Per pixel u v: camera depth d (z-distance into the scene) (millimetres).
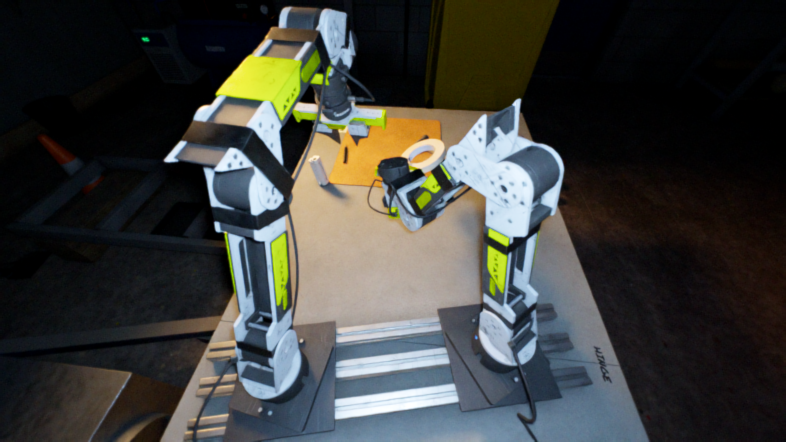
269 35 360
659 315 1407
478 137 300
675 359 1276
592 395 531
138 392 840
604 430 496
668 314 1410
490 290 409
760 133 2421
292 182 350
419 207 469
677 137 2397
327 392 508
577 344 590
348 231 793
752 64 2649
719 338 1333
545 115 2653
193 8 2594
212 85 3051
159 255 1676
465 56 2120
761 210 1851
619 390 536
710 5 2487
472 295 664
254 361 417
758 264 1589
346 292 673
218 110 292
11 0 2251
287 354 439
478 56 2118
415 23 2838
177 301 1486
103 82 2966
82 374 814
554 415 511
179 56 2913
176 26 2677
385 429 501
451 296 663
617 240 1708
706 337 1336
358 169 965
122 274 1595
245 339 415
